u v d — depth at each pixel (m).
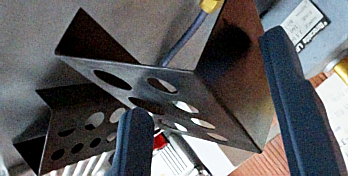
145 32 0.256
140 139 0.147
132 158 0.138
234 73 0.116
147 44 0.274
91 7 0.189
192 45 0.338
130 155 0.138
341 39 0.328
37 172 0.248
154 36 0.270
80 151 0.270
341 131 0.618
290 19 0.352
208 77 0.099
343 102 0.596
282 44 0.112
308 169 0.082
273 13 0.363
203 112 0.129
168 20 0.263
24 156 0.253
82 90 0.247
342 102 0.597
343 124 0.611
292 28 0.354
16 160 0.286
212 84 0.103
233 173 0.857
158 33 0.271
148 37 0.265
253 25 0.124
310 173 0.081
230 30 0.107
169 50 0.307
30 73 0.201
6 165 0.280
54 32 0.186
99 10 0.197
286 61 0.107
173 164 0.630
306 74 0.366
